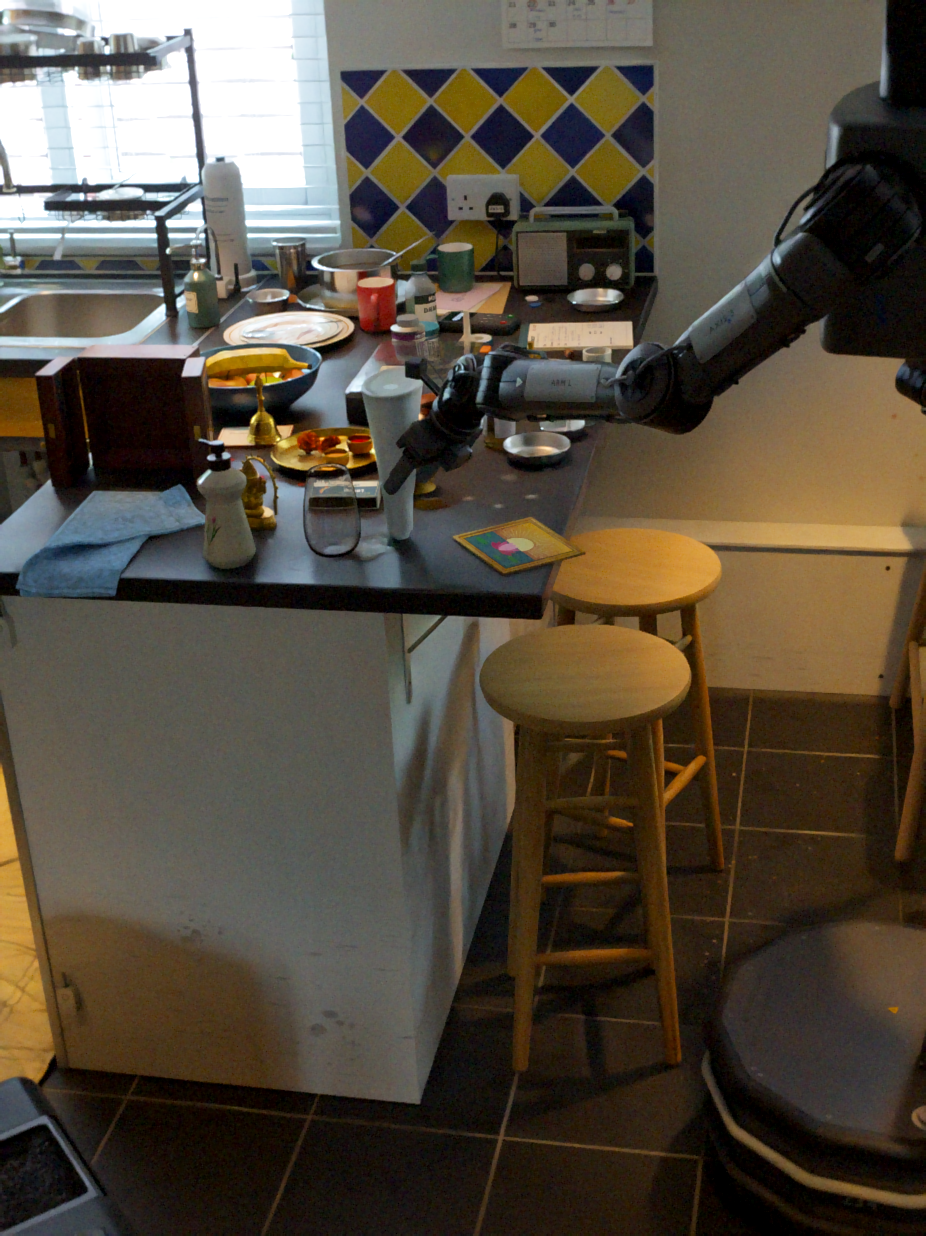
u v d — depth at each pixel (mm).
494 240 3731
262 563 2459
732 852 3378
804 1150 2364
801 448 3803
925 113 1900
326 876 2624
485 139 3642
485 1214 2568
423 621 2657
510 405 2206
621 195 3637
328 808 2570
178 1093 2837
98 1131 2766
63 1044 2876
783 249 1840
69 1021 2856
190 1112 2795
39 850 2713
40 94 3945
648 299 3545
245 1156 2700
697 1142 2680
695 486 3889
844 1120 2338
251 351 3033
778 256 1843
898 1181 2322
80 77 3501
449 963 2970
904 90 1941
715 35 3470
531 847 2686
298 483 2726
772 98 3500
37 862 2724
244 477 2419
